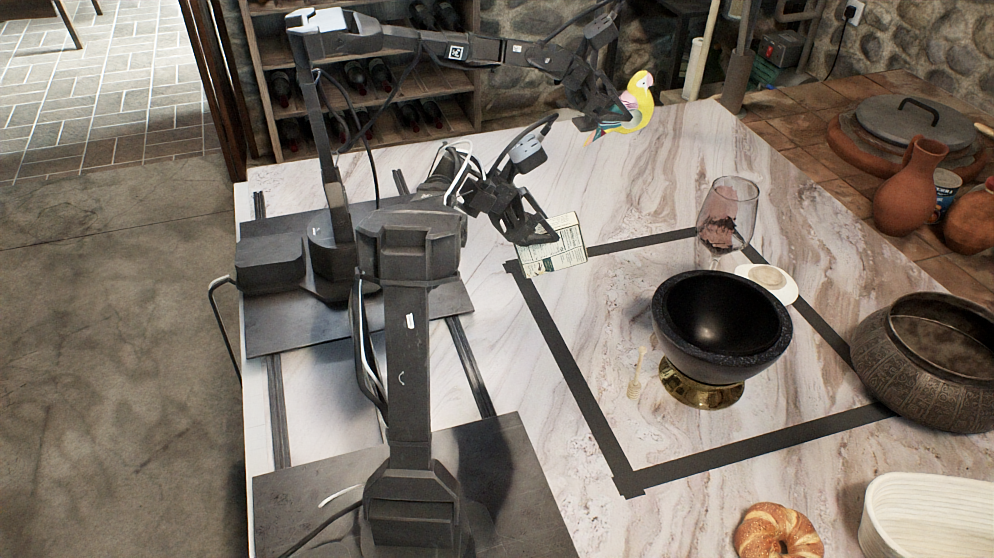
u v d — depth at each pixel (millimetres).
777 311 980
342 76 2941
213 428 1998
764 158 1585
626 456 968
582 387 1063
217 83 2688
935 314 1103
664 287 1028
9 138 3286
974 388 925
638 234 1363
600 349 1125
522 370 1090
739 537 849
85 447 1948
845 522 892
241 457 1923
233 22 2758
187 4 2503
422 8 2826
